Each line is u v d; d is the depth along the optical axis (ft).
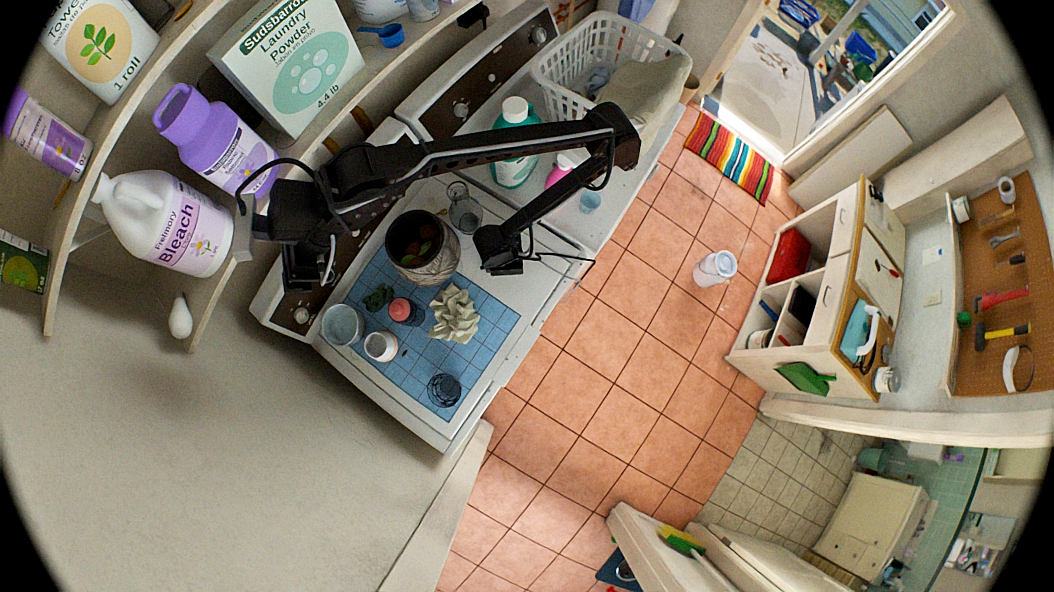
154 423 0.868
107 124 0.471
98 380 0.640
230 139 1.173
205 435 1.150
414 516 1.949
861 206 3.420
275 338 2.907
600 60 3.596
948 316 2.036
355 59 1.683
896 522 3.012
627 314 6.070
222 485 0.991
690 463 5.593
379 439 2.709
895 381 2.573
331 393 2.849
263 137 1.698
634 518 4.735
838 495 5.310
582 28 2.808
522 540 5.321
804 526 5.210
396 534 1.641
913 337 2.673
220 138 1.105
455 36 3.207
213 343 1.887
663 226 6.377
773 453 5.593
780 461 5.555
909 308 2.932
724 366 5.920
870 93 3.317
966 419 1.184
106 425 0.557
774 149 6.827
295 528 1.137
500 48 3.055
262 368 2.235
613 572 5.171
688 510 5.416
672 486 5.520
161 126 0.814
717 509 5.403
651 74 3.067
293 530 1.115
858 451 5.507
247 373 1.991
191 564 0.506
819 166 5.426
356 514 1.579
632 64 3.210
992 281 1.183
